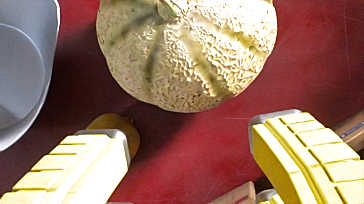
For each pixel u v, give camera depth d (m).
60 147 0.172
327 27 0.466
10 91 0.490
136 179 0.477
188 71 0.359
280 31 0.470
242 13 0.356
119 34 0.367
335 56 0.464
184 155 0.474
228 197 0.427
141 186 0.476
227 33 0.355
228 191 0.468
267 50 0.388
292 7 0.470
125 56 0.367
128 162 0.183
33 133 0.489
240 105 0.470
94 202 0.154
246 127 0.469
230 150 0.470
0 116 0.490
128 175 0.478
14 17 0.478
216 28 0.351
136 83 0.380
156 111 0.478
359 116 0.418
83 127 0.484
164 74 0.362
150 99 0.394
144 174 0.476
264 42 0.377
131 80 0.379
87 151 0.167
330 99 0.463
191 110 0.400
